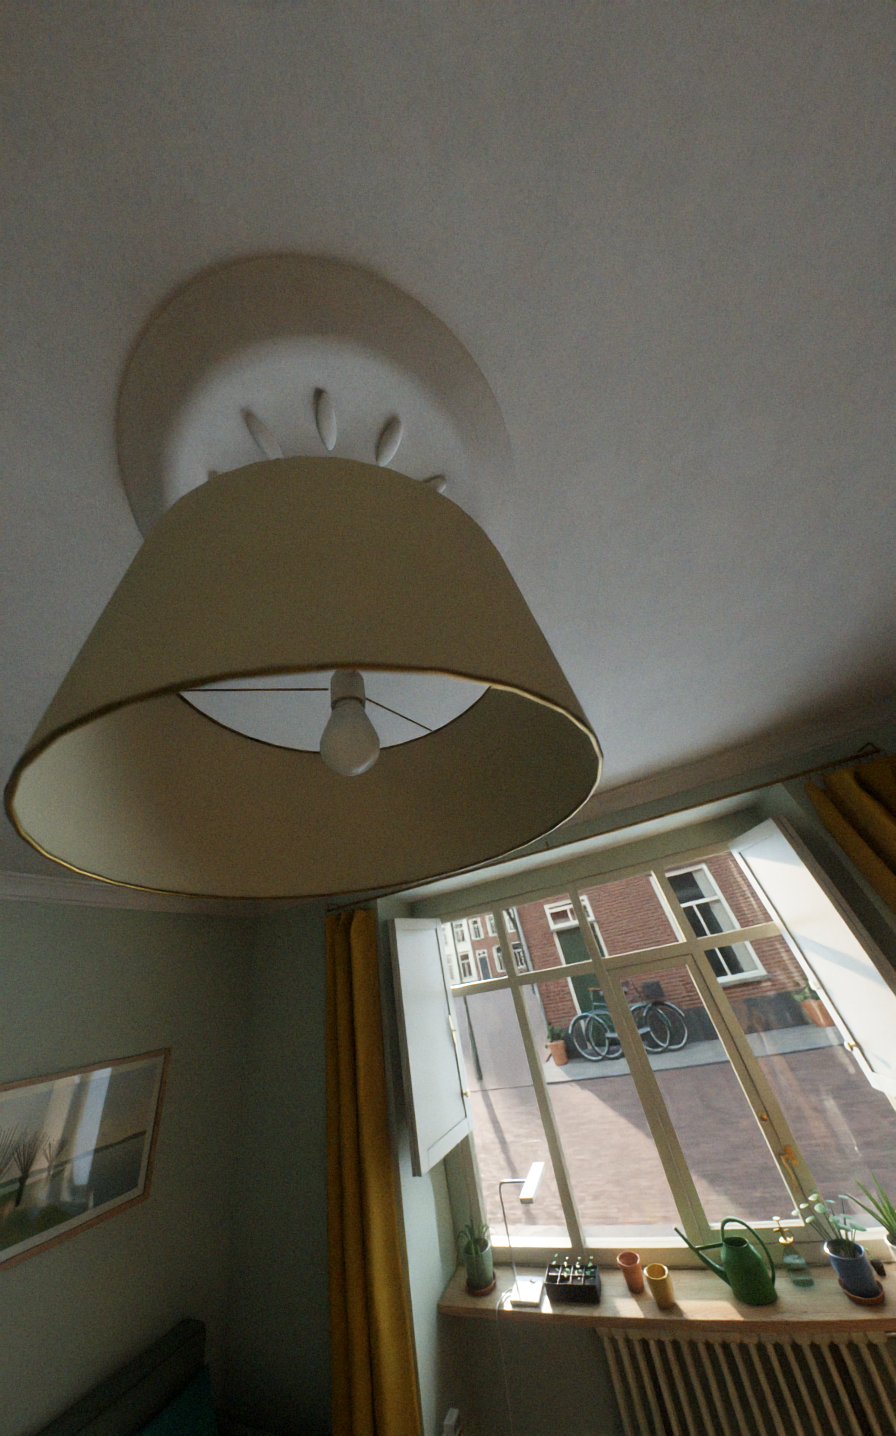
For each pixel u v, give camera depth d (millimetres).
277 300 362
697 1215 1396
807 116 311
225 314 363
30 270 320
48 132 264
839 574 837
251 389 411
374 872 487
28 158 272
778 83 294
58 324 351
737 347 459
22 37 229
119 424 424
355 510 214
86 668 160
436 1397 1230
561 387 469
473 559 239
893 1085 1221
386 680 883
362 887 474
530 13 256
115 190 294
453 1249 1618
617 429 520
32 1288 1116
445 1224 1639
